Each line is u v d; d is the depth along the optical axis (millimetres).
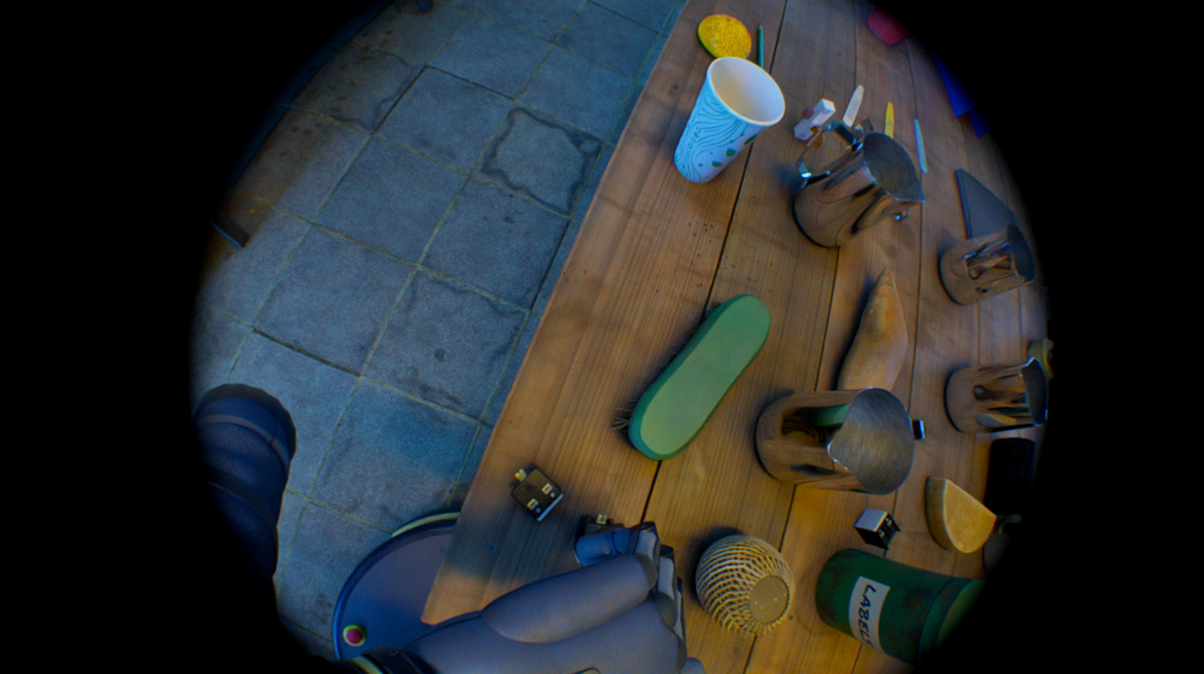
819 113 429
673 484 343
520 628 115
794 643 344
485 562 290
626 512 328
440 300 1085
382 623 679
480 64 1267
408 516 957
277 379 926
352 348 996
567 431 327
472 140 1203
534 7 1384
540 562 301
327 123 1083
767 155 453
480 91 1246
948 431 453
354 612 669
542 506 283
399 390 1012
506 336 1116
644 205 391
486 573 289
